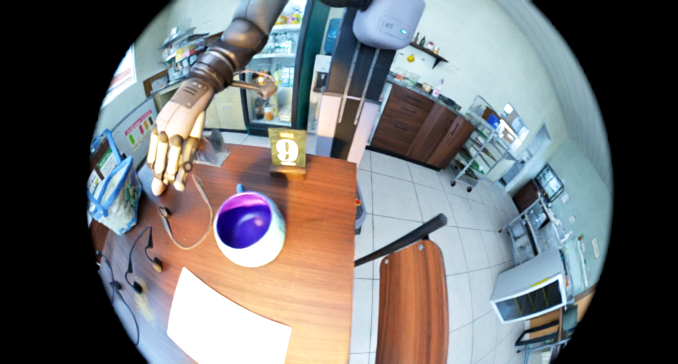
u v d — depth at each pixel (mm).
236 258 135
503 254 1256
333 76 445
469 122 1246
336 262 215
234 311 121
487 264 1112
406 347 139
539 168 1751
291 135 232
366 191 1352
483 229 1449
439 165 1782
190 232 160
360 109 573
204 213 192
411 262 227
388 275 270
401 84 1076
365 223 1141
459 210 1537
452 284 928
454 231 1304
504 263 1160
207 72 70
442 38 848
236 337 97
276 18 80
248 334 108
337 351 127
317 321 152
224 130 1422
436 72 1221
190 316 78
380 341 192
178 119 63
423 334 132
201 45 495
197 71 61
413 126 1419
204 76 71
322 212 265
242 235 193
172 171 75
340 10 757
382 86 503
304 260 205
